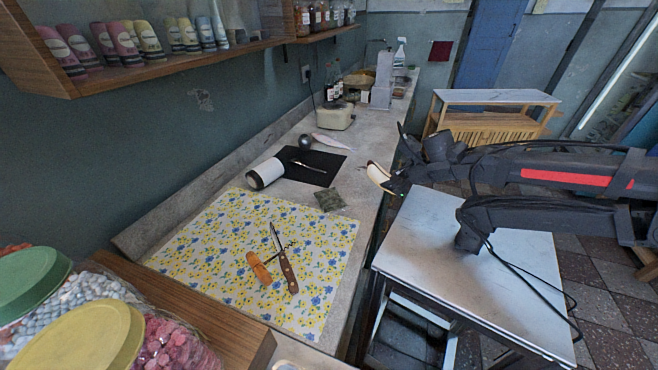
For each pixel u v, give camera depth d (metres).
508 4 2.724
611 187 0.327
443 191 2.073
